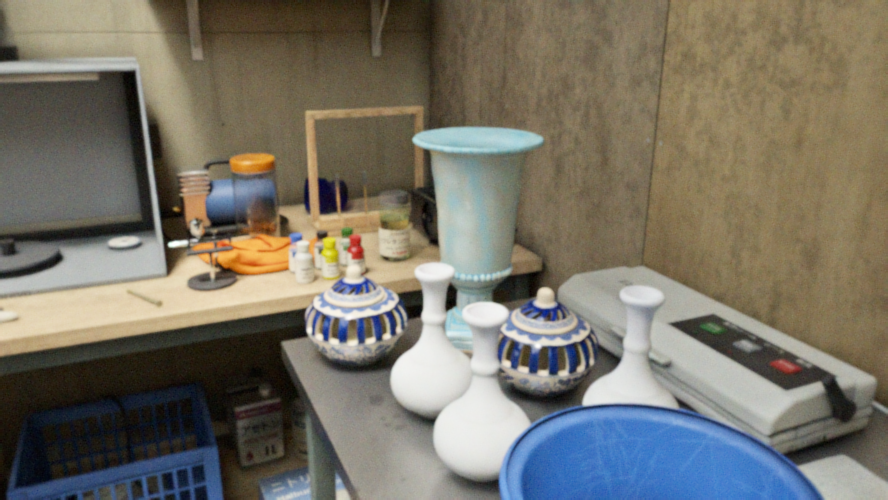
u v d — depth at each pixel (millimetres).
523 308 817
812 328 881
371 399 815
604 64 1196
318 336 859
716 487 601
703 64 993
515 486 532
